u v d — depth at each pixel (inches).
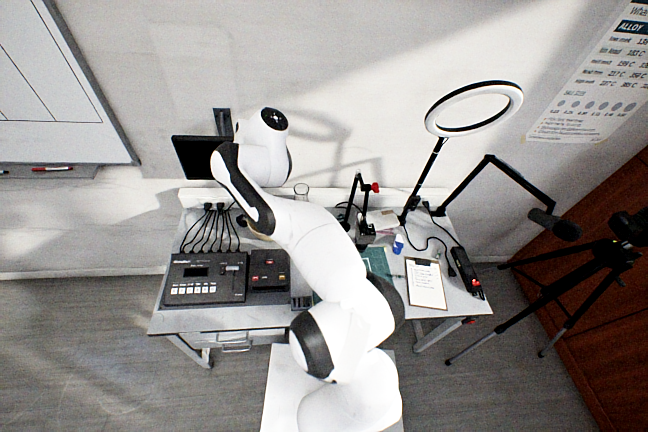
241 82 37.13
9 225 54.97
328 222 19.46
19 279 69.80
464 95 29.06
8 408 54.20
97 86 35.43
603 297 60.21
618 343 57.51
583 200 64.13
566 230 29.40
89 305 67.41
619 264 40.20
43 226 56.06
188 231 48.13
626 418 56.25
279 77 37.05
